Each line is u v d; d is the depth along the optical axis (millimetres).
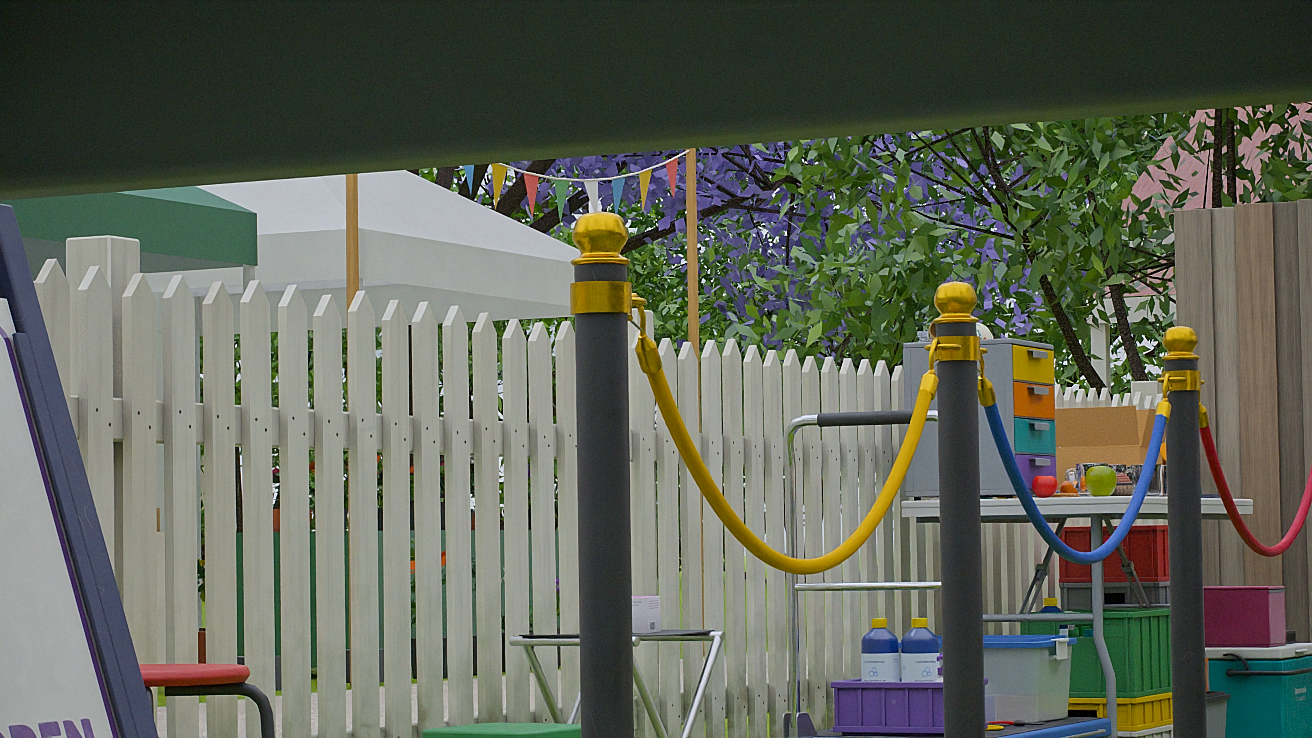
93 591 2313
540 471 6422
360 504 5780
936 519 8106
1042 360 8104
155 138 416
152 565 5179
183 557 5261
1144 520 10164
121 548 5200
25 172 425
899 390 8252
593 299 2847
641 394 6860
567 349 6551
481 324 6230
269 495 5505
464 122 396
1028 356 8006
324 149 404
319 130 405
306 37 406
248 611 5447
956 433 3682
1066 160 12114
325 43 405
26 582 2257
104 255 5205
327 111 404
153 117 416
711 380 7191
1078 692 7894
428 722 5972
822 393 7819
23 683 2212
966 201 12561
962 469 3680
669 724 6921
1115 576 9071
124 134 418
